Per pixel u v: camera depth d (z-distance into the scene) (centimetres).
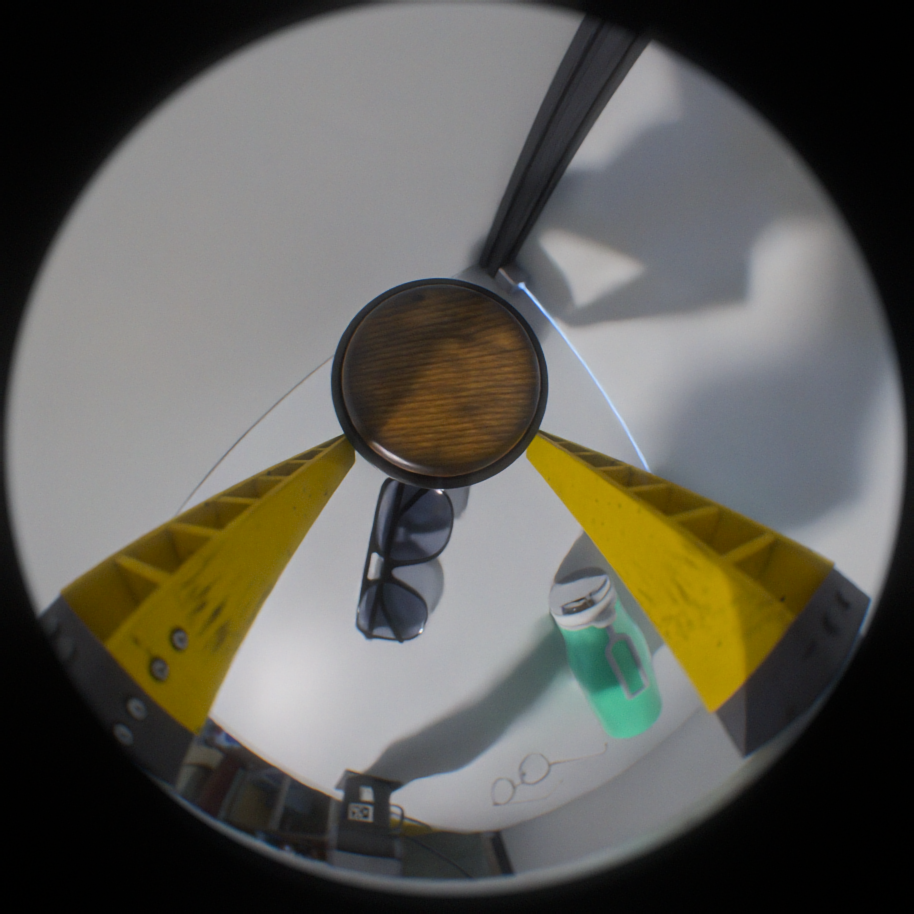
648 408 19.6
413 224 12.6
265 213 6.3
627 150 6.9
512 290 21.7
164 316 6.2
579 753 23.1
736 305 8.3
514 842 16.2
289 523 6.3
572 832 14.2
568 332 22.4
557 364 23.0
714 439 14.7
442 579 21.5
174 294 5.9
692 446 17.1
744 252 6.0
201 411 12.7
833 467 5.5
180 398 10.3
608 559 5.9
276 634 19.5
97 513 7.6
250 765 75.6
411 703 20.8
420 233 13.8
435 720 21.0
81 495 5.7
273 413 20.1
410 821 19.6
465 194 12.2
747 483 13.1
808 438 7.1
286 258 9.2
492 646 21.9
